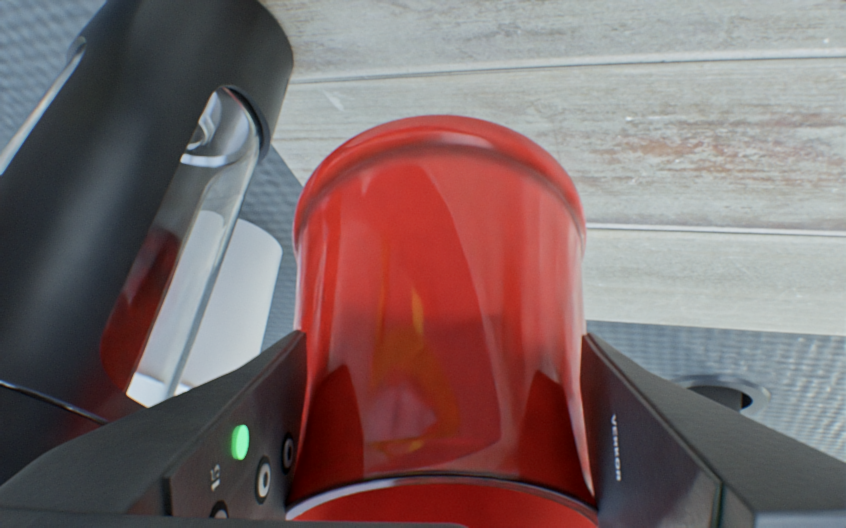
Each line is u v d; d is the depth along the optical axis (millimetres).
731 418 102
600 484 133
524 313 158
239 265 417
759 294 371
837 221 303
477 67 271
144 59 225
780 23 222
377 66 283
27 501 76
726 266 354
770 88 247
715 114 264
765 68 239
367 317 156
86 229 194
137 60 224
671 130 278
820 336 401
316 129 329
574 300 179
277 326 584
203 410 105
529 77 270
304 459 141
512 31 252
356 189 188
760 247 333
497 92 281
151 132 215
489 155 190
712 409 106
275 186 388
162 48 229
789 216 308
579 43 250
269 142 272
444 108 297
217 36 242
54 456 88
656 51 245
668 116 271
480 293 157
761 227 319
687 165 294
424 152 188
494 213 176
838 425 513
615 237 354
